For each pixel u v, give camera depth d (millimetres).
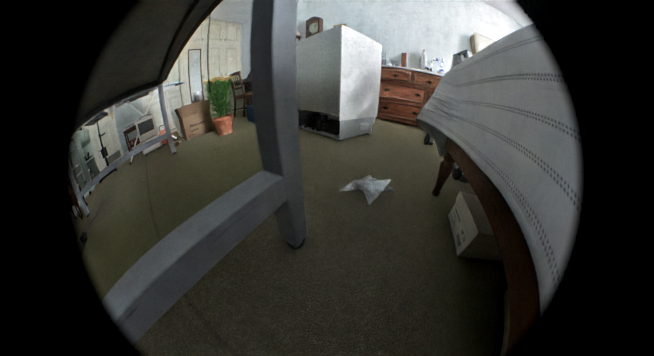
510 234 90
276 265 308
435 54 1458
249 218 182
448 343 103
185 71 1887
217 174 663
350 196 541
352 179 641
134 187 494
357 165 755
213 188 559
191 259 105
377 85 1078
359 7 1506
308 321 201
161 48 247
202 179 618
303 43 906
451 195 530
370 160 811
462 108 276
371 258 328
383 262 315
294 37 153
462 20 824
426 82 1452
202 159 834
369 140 1132
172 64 458
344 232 402
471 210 297
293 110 207
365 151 925
